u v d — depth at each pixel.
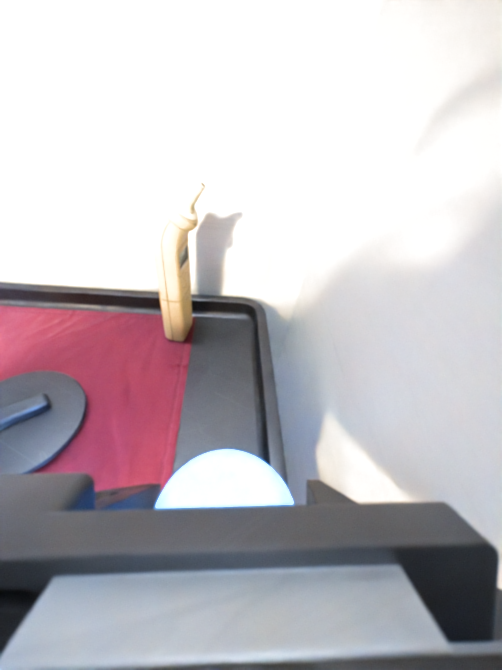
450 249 0.127
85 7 0.196
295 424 0.361
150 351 0.300
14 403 0.230
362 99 0.220
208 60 0.216
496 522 0.101
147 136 0.249
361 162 0.216
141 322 0.331
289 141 0.255
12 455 0.202
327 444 0.255
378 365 0.179
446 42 0.136
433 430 0.132
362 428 0.195
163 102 0.233
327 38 0.210
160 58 0.215
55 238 0.312
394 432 0.160
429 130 0.144
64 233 0.309
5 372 0.263
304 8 0.200
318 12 0.201
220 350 0.312
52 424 0.221
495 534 0.101
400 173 0.167
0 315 0.315
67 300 0.334
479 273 0.112
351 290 0.222
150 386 0.268
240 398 0.270
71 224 0.302
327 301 0.272
